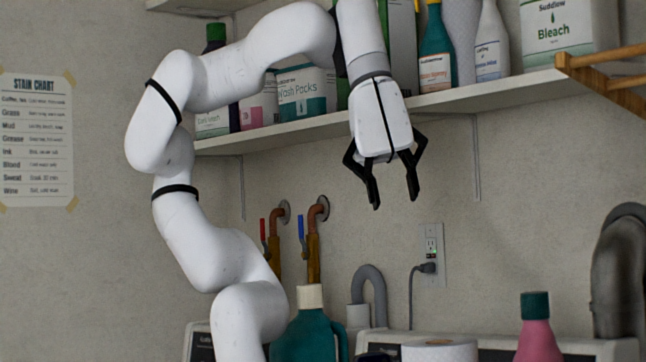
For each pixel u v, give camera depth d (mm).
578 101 2089
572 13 1854
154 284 2879
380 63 1728
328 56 1787
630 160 1998
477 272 2306
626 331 1901
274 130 2440
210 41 2827
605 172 2042
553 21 1882
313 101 2462
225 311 1778
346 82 2380
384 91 1726
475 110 2234
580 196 2089
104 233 2783
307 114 2475
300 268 2798
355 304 2539
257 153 2942
